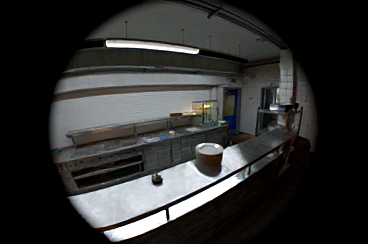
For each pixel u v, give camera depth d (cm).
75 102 242.1
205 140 349.0
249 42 246.9
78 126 255.5
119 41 150.2
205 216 114.0
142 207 64.6
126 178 262.4
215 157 102.1
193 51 209.8
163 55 307.2
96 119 272.7
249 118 487.4
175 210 101.1
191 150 328.8
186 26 184.6
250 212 175.7
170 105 359.3
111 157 229.5
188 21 169.4
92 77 224.2
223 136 381.1
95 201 66.8
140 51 277.8
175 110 371.1
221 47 285.2
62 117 233.3
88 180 242.8
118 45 154.5
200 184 81.6
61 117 232.2
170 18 158.4
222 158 109.4
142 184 83.9
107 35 180.6
